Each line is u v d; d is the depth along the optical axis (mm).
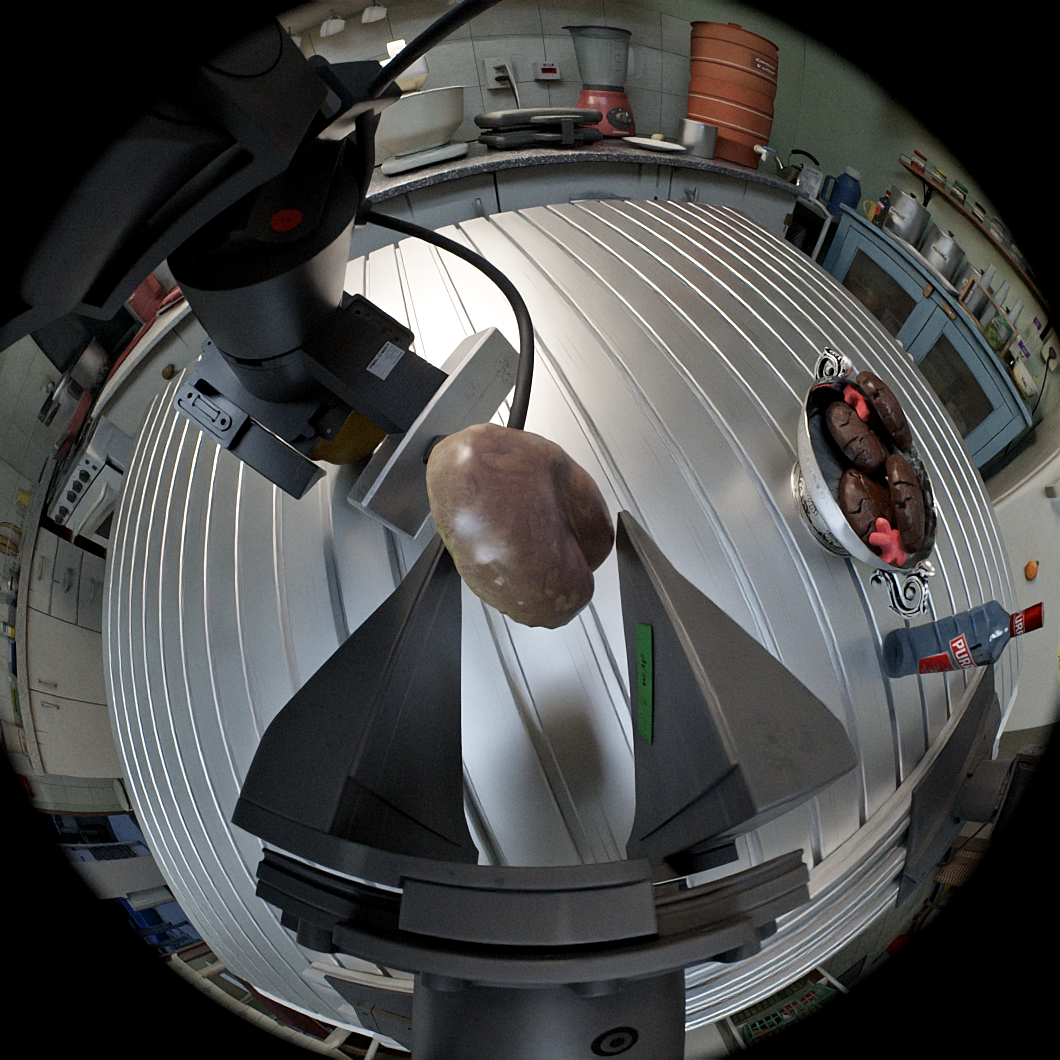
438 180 382
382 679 51
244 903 108
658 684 64
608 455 240
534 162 388
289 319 75
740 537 208
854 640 170
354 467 254
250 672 206
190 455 297
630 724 185
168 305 384
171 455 307
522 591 69
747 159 421
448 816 67
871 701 149
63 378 279
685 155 418
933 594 163
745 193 478
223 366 118
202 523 256
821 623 186
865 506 153
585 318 296
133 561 256
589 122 370
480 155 415
